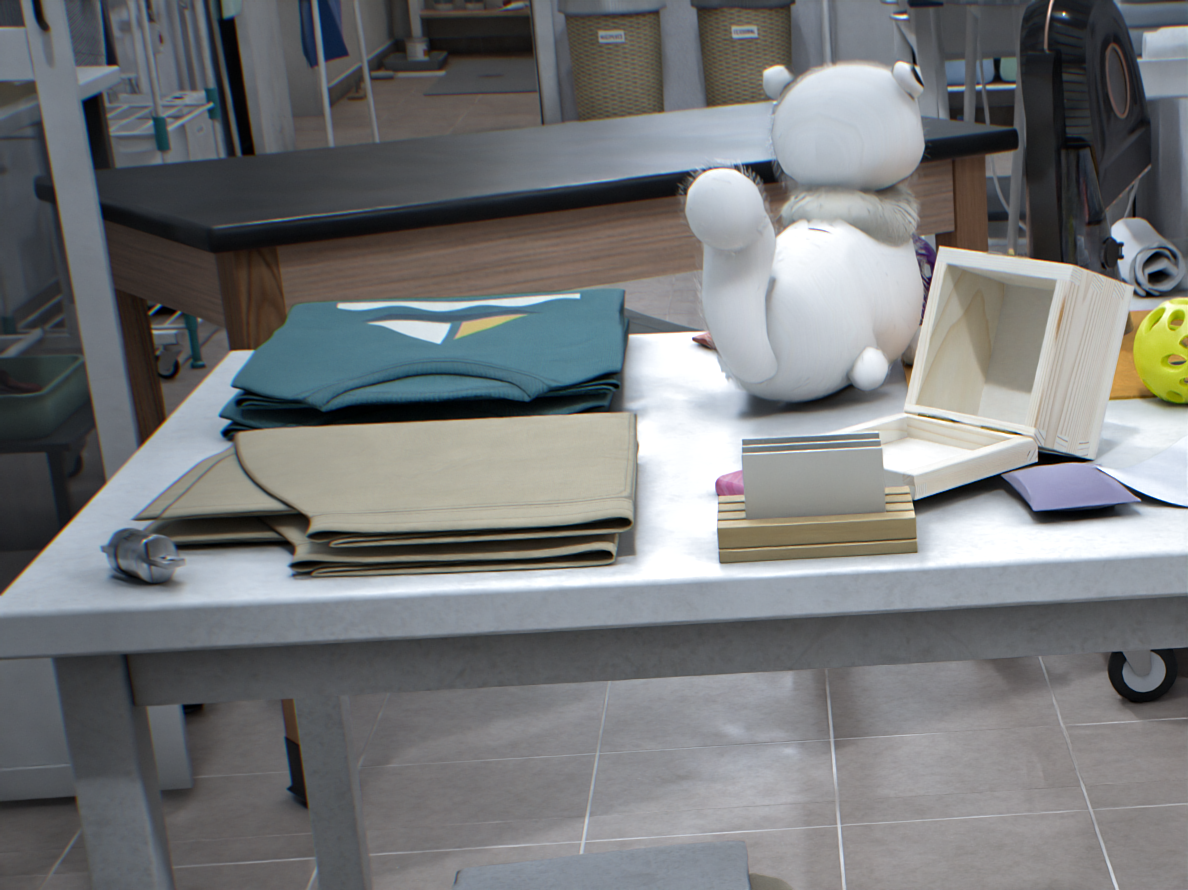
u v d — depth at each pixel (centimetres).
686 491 172.4
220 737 368.8
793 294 188.8
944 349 178.9
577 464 168.4
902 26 658.6
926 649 160.2
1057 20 203.1
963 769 347.1
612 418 178.9
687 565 155.7
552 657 158.3
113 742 157.1
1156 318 190.0
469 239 334.4
